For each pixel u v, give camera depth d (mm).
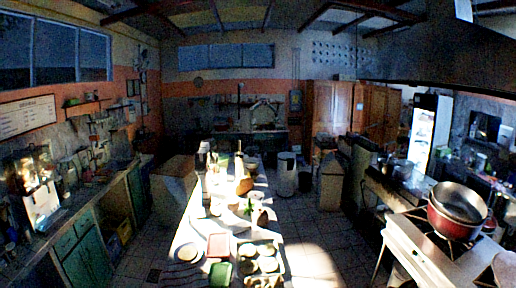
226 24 4037
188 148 4667
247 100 5038
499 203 1655
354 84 4666
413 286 1247
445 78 1310
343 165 3234
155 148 4417
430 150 2847
